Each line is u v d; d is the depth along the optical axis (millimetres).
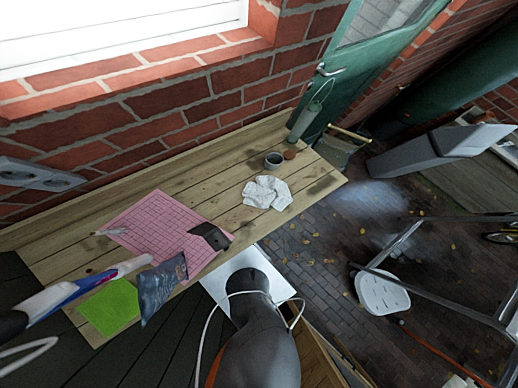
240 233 524
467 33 985
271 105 508
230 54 290
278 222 552
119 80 241
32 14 194
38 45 217
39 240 444
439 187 1776
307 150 658
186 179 552
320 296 1285
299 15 285
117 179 425
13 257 440
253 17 299
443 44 921
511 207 1453
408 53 784
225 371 258
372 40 561
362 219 1538
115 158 355
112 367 417
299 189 601
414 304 1369
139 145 358
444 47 989
